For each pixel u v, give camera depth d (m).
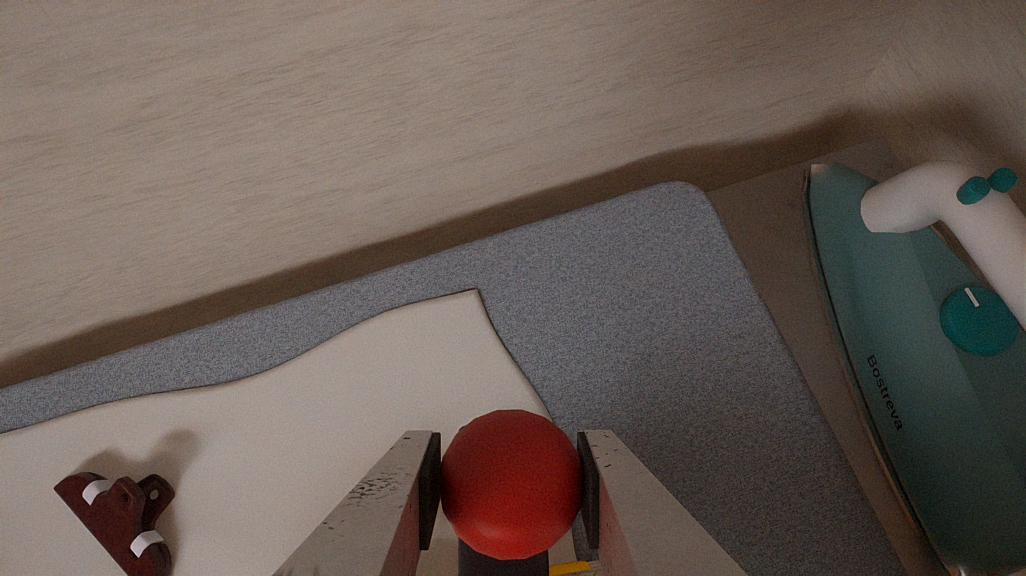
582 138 0.553
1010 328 0.430
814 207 0.536
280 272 0.576
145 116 0.389
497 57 0.441
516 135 0.520
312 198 0.504
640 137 0.580
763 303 0.512
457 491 0.168
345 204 0.524
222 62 0.374
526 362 0.494
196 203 0.467
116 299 0.532
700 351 0.497
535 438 0.172
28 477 0.464
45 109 0.363
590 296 0.513
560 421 0.479
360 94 0.429
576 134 0.545
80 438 0.473
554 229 0.533
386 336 0.500
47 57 0.338
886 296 0.465
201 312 0.589
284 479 0.464
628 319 0.506
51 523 0.453
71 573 0.442
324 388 0.486
